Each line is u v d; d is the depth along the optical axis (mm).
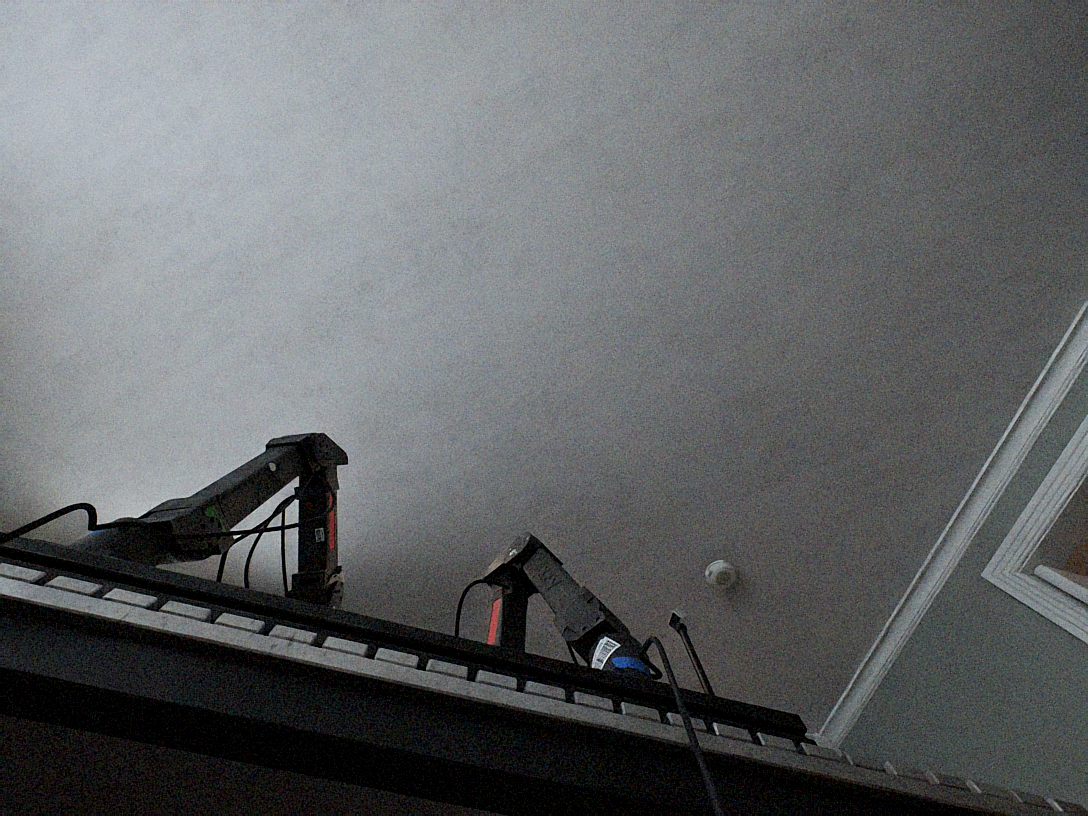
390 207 1562
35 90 1463
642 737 334
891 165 1526
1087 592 1513
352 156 1518
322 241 1593
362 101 1472
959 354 1708
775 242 1595
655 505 1885
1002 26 1416
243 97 1469
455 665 346
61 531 1918
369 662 328
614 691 388
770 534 1924
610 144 1508
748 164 1525
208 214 1568
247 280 1630
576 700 348
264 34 1421
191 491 1866
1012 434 1788
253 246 1597
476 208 1563
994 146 1511
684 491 1867
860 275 1627
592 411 1770
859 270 1622
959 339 1692
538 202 1558
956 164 1526
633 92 1466
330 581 736
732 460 1829
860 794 351
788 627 2060
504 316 1667
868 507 1889
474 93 1466
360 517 1900
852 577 1985
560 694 348
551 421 1781
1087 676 1432
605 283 1634
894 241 1594
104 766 342
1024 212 1568
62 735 333
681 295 1646
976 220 1575
